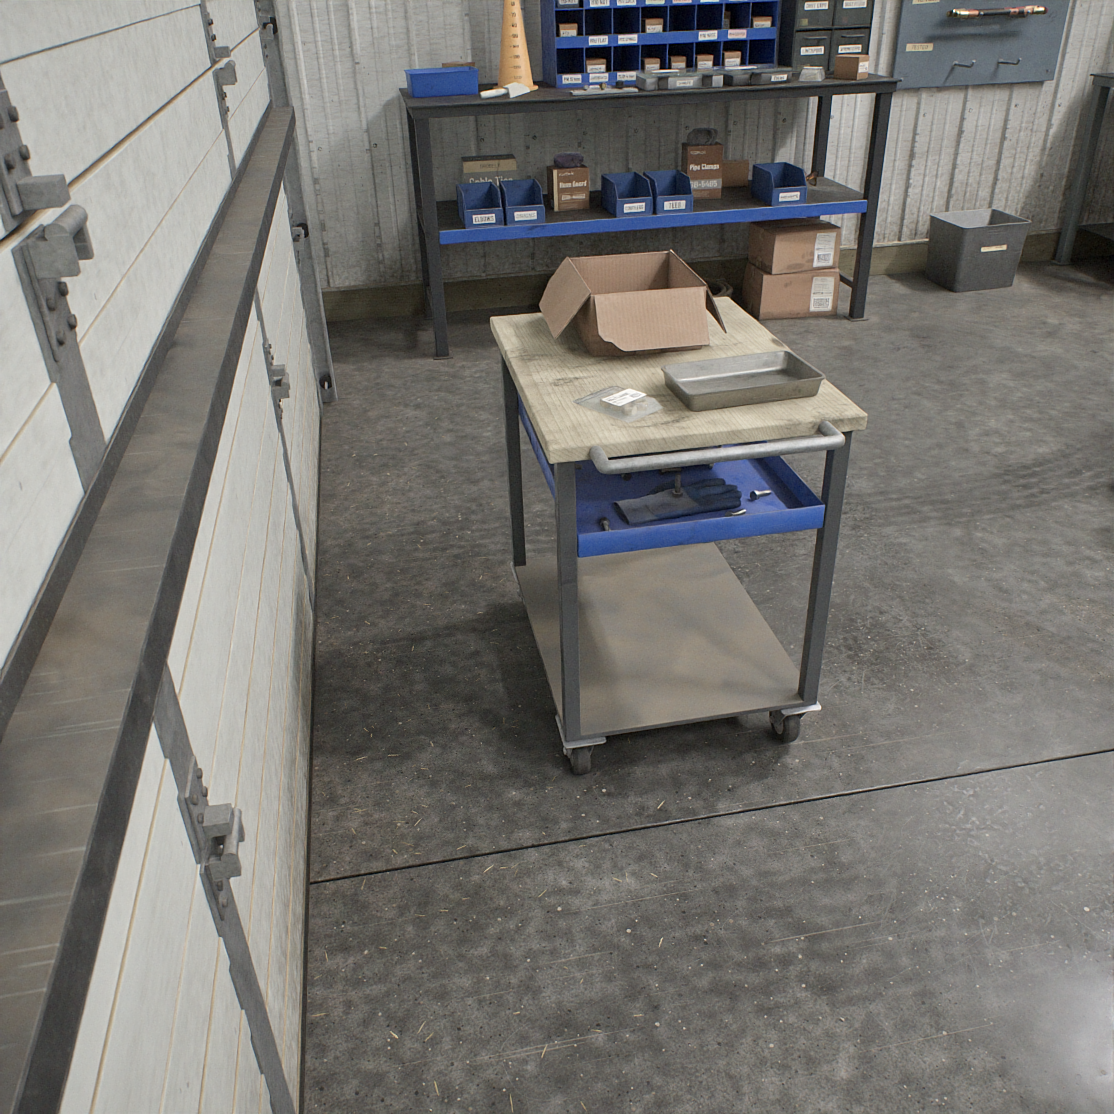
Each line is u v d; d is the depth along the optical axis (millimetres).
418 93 3792
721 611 2220
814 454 3220
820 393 1713
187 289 1282
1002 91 4637
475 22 4086
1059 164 4868
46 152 792
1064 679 2203
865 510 2890
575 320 2024
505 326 2075
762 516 1712
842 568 2624
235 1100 1024
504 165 4105
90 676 608
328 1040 1514
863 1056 1468
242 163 2065
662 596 2279
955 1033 1495
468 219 3872
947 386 3683
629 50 4075
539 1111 1412
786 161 4610
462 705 2186
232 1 2330
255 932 1231
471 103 3621
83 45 946
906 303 4551
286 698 1778
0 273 661
